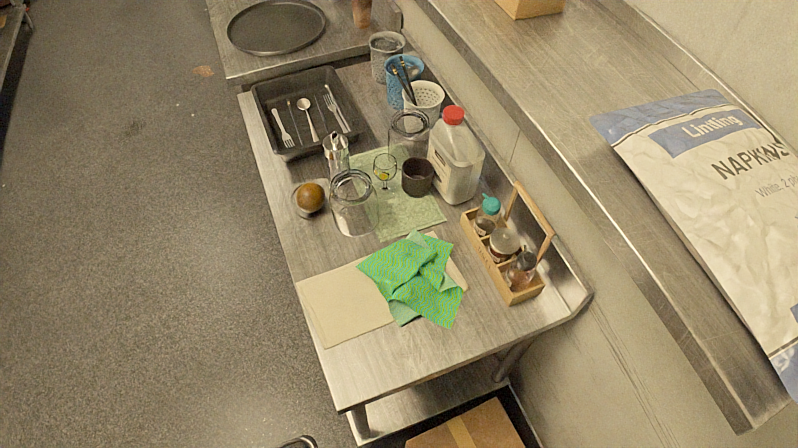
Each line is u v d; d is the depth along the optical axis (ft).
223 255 6.907
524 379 4.909
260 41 5.055
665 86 1.887
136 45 10.055
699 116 1.494
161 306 6.409
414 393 4.978
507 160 3.838
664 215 1.412
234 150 8.125
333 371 3.147
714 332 1.250
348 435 5.500
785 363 1.058
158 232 7.123
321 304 3.420
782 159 1.336
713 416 2.377
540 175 3.451
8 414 5.404
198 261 6.840
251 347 6.109
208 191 7.597
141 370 5.871
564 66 1.934
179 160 7.989
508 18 2.139
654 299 1.378
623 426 3.312
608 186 1.555
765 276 1.138
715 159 1.329
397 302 3.369
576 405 3.948
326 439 5.467
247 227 7.199
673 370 2.629
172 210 7.369
